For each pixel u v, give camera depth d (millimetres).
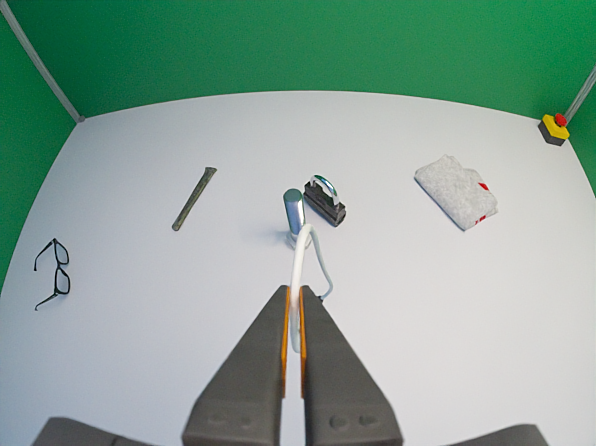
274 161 589
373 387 71
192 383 399
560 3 307
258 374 77
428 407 355
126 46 552
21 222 577
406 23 487
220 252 503
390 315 431
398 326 421
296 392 387
